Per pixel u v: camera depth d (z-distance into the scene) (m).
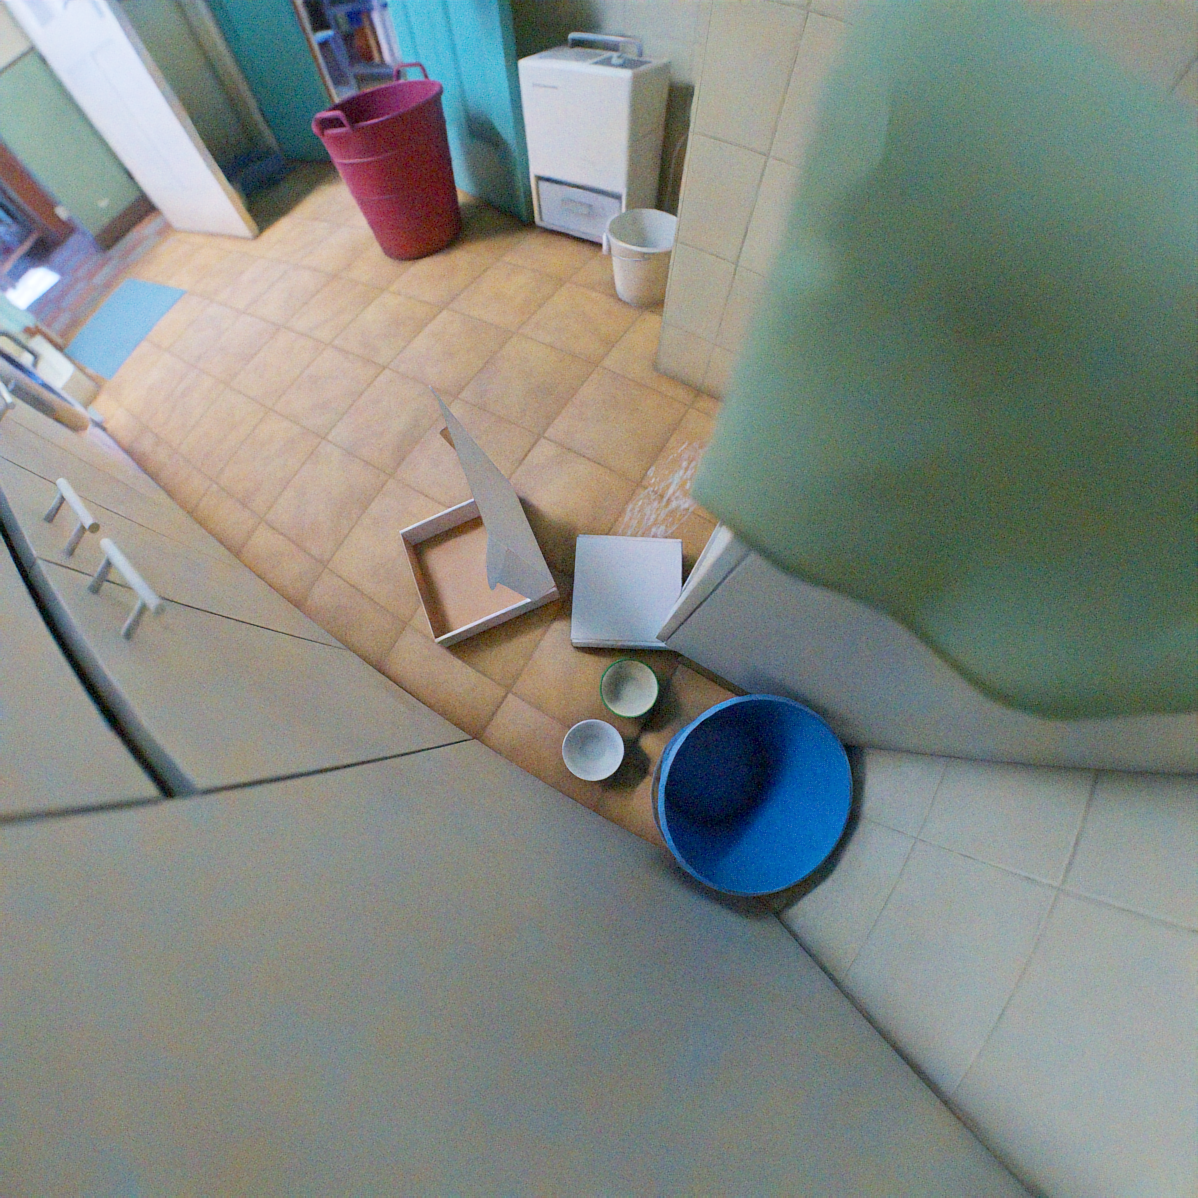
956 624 0.188
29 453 0.339
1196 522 0.067
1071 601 0.126
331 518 0.911
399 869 0.236
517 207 1.133
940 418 0.103
